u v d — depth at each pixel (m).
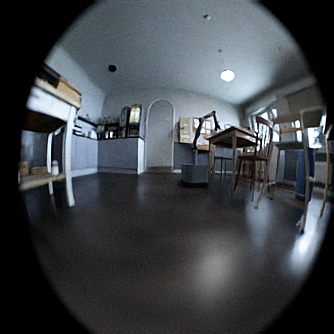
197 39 0.996
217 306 0.103
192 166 1.387
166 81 2.435
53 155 0.692
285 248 0.137
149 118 2.741
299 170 0.442
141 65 1.677
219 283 0.174
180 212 0.679
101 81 1.687
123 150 2.177
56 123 0.289
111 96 2.463
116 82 2.022
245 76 1.515
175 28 0.789
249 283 0.126
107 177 1.633
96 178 1.421
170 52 1.389
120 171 2.262
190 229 0.486
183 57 1.528
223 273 0.206
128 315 0.068
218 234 0.422
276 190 0.954
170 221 0.560
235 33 0.564
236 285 0.144
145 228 0.466
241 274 0.174
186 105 2.856
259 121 0.657
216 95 2.848
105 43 0.653
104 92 2.241
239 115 3.131
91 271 0.129
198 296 0.148
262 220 0.426
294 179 0.983
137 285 0.167
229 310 0.078
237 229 0.427
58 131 0.742
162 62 1.684
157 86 2.643
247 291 0.105
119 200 0.751
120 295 0.114
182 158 2.982
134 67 1.684
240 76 1.607
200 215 0.634
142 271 0.222
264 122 0.639
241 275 0.170
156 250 0.331
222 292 0.141
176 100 2.802
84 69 0.896
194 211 0.694
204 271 0.233
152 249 0.333
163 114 2.785
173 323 0.074
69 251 0.121
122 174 2.150
